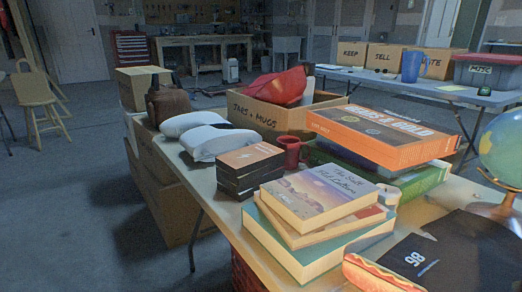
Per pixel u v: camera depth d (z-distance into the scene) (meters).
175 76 1.582
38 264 1.606
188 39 6.632
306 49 7.064
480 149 0.694
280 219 0.622
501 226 0.698
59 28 5.863
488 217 0.728
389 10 4.999
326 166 0.758
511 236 0.679
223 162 0.822
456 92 2.077
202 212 1.442
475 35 6.407
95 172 2.582
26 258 1.647
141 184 2.130
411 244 0.658
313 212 0.577
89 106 4.586
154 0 6.540
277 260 0.622
